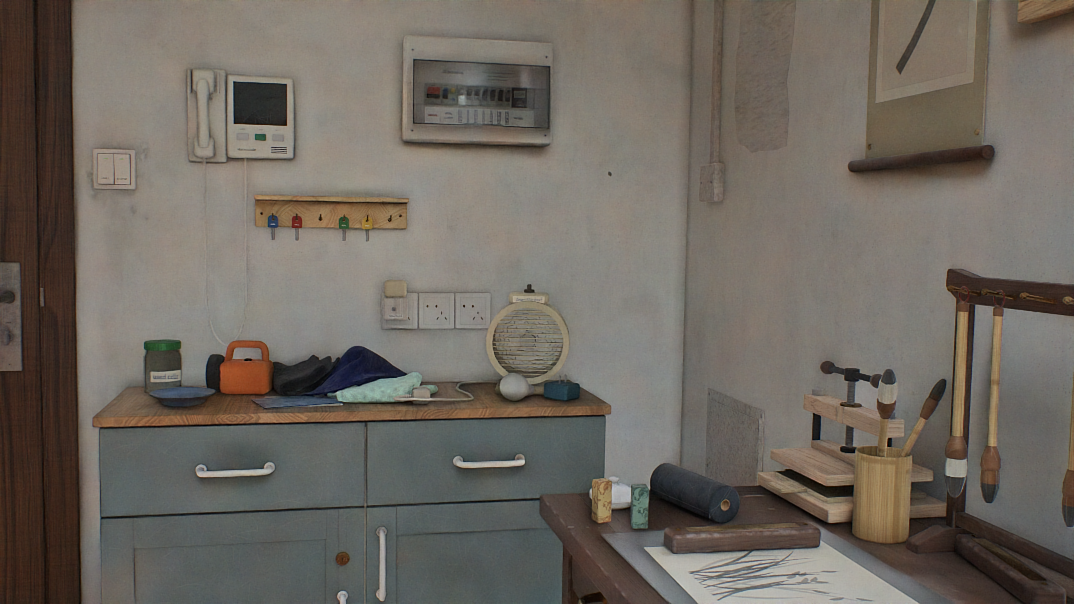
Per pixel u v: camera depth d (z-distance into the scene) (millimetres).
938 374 1483
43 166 2146
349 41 2276
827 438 1803
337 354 2323
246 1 2222
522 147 2379
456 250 2364
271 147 2233
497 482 2066
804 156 1887
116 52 2173
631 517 1374
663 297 2483
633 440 2495
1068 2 1198
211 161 2220
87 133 2173
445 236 2356
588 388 2459
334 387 2098
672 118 2453
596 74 2404
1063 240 1236
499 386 2210
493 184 2371
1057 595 1087
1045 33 1267
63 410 2191
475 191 2363
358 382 2093
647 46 2426
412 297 2342
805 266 1883
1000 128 1349
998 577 1167
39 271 2178
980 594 1141
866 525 1329
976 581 1184
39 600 2224
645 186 2451
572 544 1343
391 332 2346
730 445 2212
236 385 2145
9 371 2175
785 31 1962
